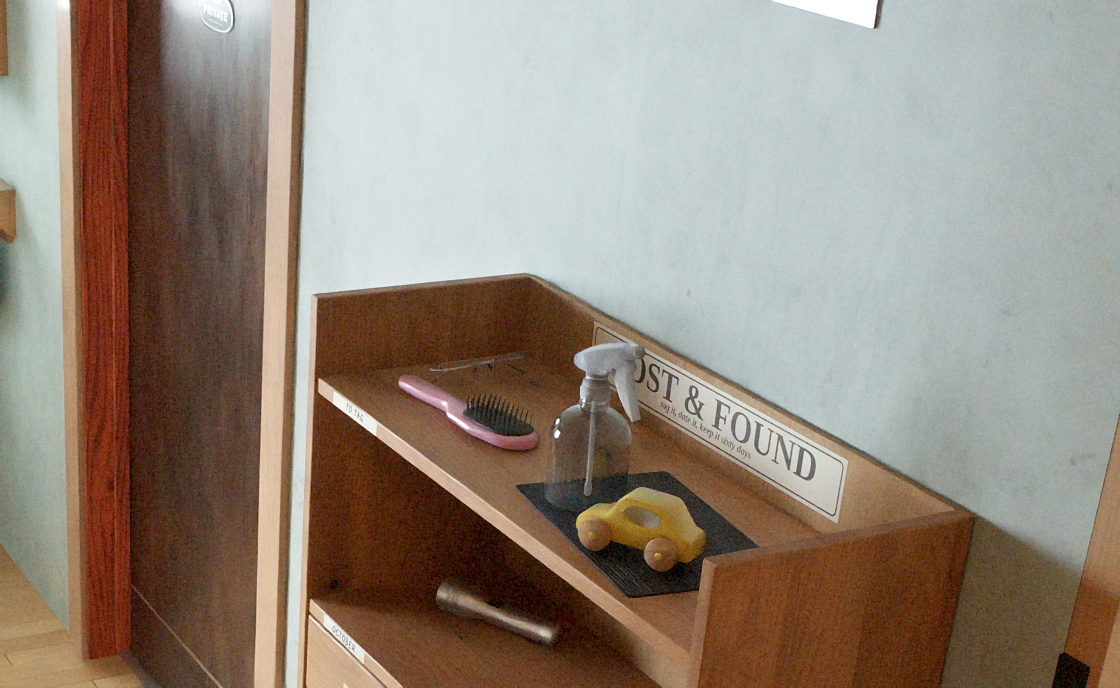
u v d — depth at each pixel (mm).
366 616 2363
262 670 3342
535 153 2317
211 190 3487
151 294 3852
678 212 2080
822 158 1856
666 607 1760
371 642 2302
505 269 2425
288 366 3050
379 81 2641
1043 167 1607
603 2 2138
